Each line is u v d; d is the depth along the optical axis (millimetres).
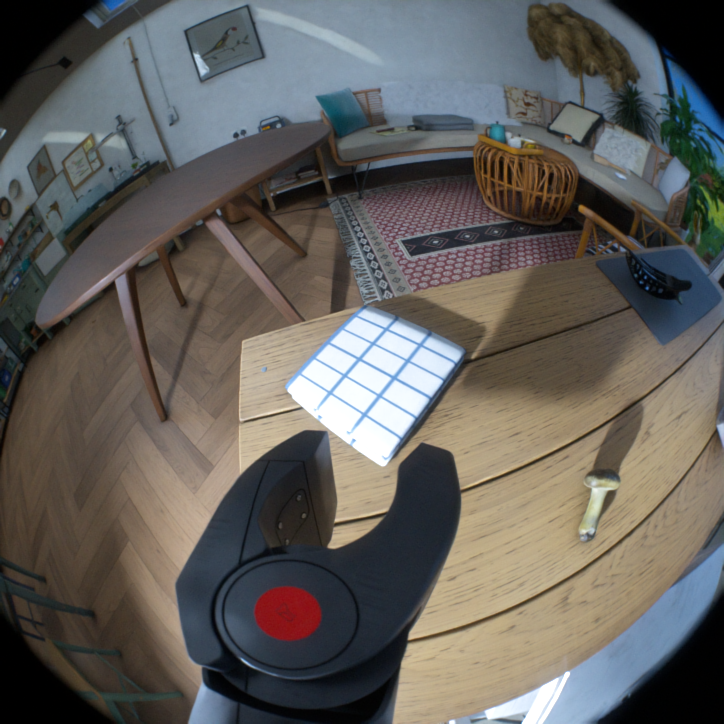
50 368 1751
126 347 1524
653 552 103
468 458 216
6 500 872
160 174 1931
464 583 157
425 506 91
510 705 154
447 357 256
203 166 834
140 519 845
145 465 997
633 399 198
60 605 326
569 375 235
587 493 169
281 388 289
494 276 330
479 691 87
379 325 293
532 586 139
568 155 1261
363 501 212
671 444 154
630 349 229
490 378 253
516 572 151
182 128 1669
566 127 1423
